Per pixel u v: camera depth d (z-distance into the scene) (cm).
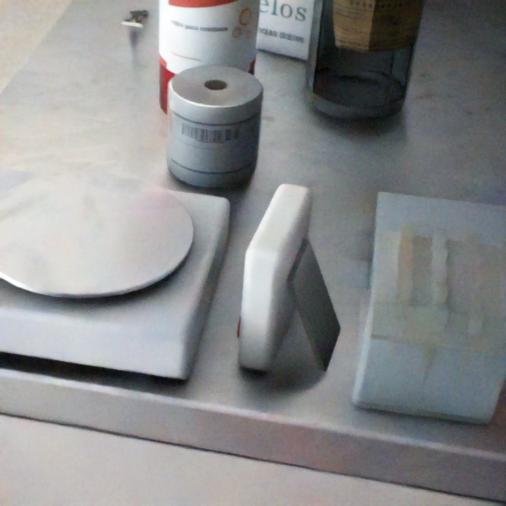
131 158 65.4
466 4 85.9
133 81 73.7
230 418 48.3
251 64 67.4
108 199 53.7
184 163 62.0
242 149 61.3
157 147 66.6
